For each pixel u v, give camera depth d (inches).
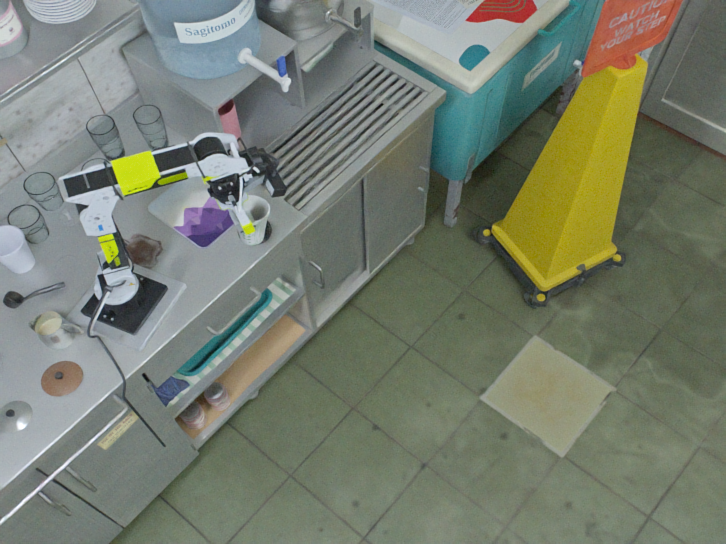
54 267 77.98
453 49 93.20
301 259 88.68
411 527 97.79
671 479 100.37
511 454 102.09
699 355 108.58
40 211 81.30
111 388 71.59
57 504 74.14
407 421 104.42
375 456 102.18
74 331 74.09
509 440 103.00
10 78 61.89
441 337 110.40
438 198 122.23
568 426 103.78
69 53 62.87
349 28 81.44
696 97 120.88
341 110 87.55
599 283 114.31
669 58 118.34
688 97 121.74
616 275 114.92
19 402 70.77
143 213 81.01
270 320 94.02
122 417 76.71
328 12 81.89
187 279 77.07
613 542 96.72
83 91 79.55
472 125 97.93
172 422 86.28
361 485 100.38
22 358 73.23
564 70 113.02
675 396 105.71
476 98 93.50
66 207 81.51
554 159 94.44
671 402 105.31
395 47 94.64
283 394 106.57
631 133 89.35
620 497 99.42
